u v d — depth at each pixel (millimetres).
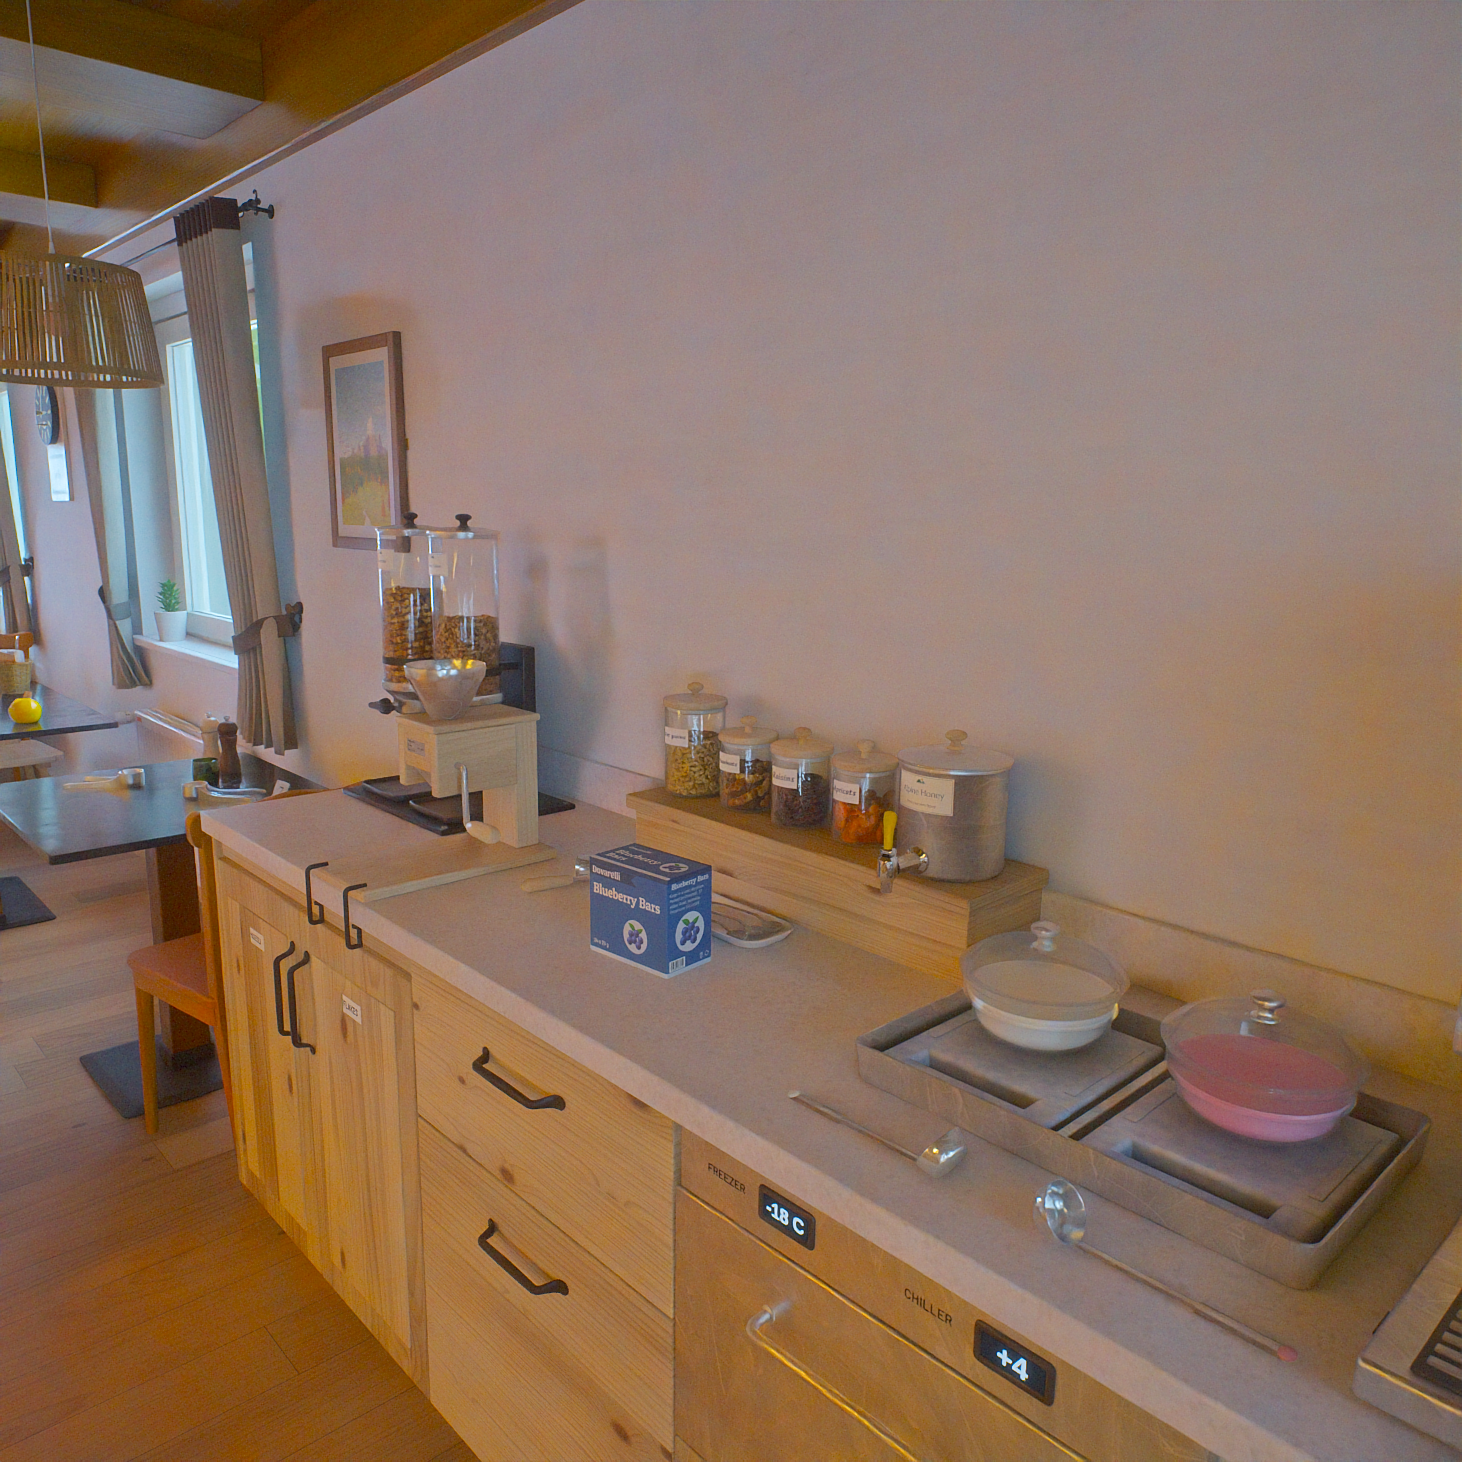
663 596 2099
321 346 3008
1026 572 1533
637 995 1417
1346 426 1224
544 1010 1371
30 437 5385
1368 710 1242
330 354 2922
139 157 3754
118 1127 2755
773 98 1757
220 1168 2592
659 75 1937
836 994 1428
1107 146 1379
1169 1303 878
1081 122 1399
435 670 1801
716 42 1831
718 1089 1191
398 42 2482
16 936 3944
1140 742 1443
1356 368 1210
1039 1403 912
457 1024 1568
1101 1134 1059
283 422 3245
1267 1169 1007
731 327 1885
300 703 3404
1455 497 1158
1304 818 1306
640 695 2187
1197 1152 1032
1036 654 1537
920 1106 1152
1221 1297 885
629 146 2015
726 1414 1221
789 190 1756
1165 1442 831
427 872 1821
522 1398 1563
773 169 1775
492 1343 1609
